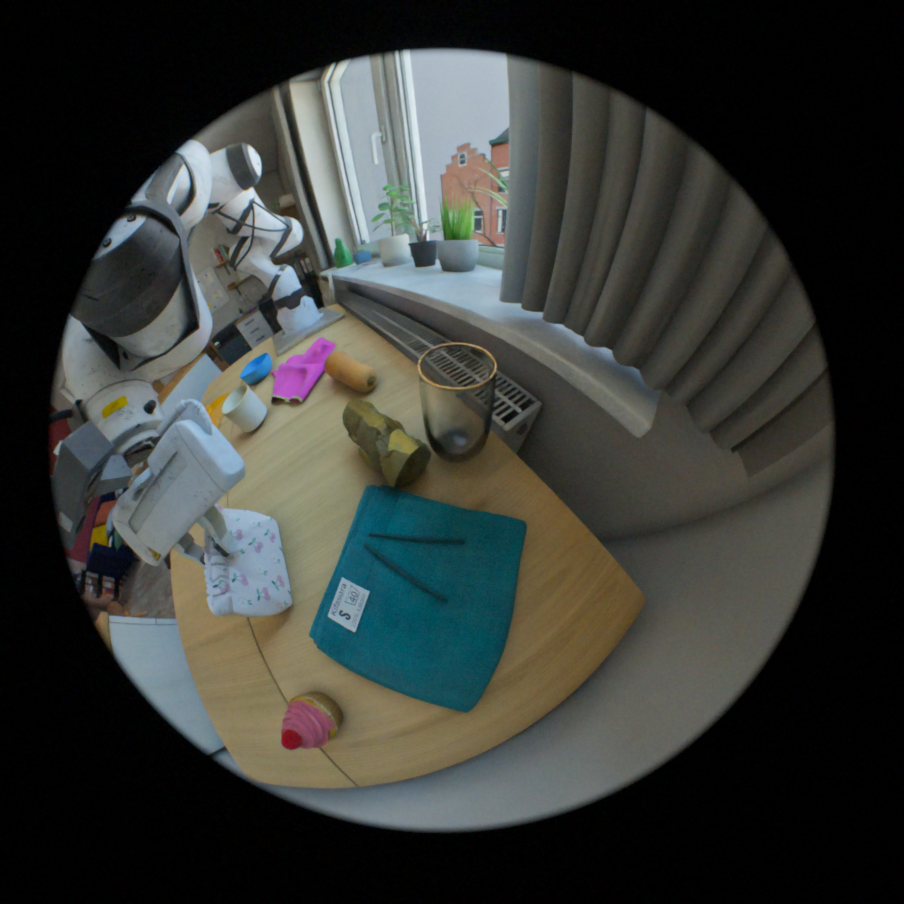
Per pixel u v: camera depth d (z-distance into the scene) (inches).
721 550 2.84
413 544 6.90
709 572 2.84
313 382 13.79
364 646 4.68
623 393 5.01
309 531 8.09
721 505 4.00
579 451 13.01
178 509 2.92
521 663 4.56
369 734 2.53
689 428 5.20
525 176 2.85
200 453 3.31
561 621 5.32
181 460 3.01
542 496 8.45
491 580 5.98
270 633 4.95
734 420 2.15
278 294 16.15
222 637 3.97
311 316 21.23
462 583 6.02
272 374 15.72
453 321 17.00
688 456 5.60
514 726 2.70
